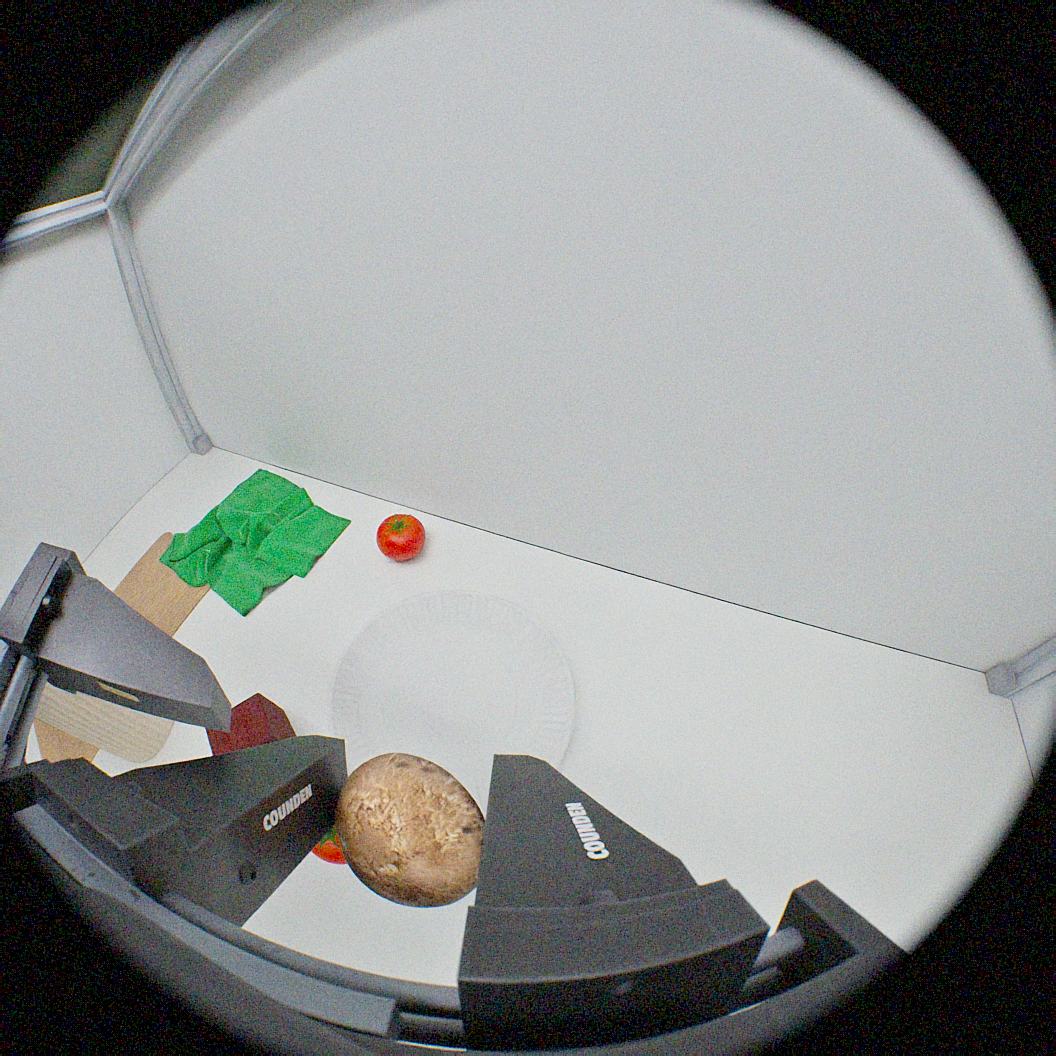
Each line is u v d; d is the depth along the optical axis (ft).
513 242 0.736
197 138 0.562
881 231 0.329
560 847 0.166
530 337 0.908
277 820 0.180
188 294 1.235
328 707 0.972
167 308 1.376
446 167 0.626
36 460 0.977
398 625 1.212
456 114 0.505
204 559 1.381
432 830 0.232
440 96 0.469
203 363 1.593
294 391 1.436
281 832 0.180
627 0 0.193
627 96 0.379
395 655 1.162
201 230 0.921
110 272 1.041
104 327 1.188
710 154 0.416
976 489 0.485
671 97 0.347
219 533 1.526
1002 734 0.487
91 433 1.359
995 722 0.539
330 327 1.119
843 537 0.854
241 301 1.163
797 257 0.487
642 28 0.237
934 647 0.846
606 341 0.836
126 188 0.707
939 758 0.583
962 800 0.424
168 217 0.884
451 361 1.054
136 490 1.839
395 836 0.223
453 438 1.269
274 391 1.495
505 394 1.065
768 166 0.376
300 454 1.763
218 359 1.507
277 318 1.169
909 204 0.248
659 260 0.643
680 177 0.485
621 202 0.579
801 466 0.802
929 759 0.602
